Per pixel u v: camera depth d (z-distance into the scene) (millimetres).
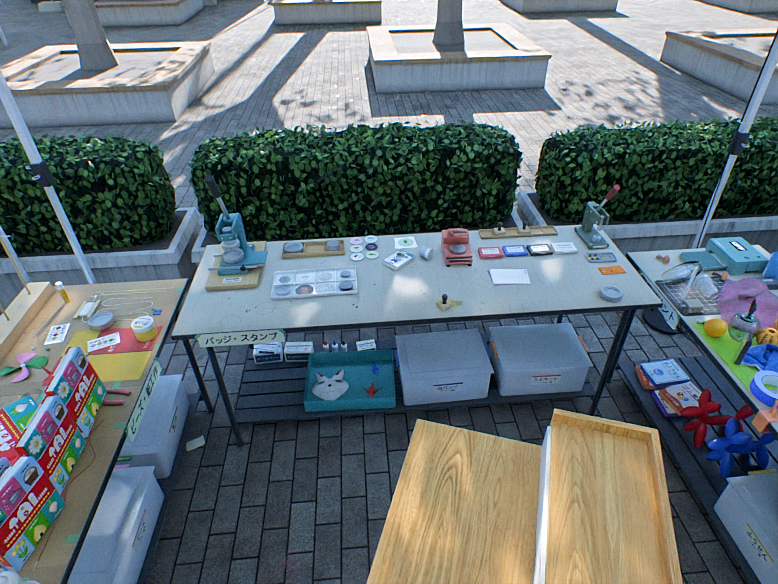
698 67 6827
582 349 2264
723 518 1785
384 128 2666
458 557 1100
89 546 1574
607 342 2721
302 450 2193
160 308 1880
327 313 1848
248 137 2653
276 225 2650
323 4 10222
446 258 2078
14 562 1119
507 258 2128
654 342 2718
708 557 1817
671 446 2053
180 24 10497
